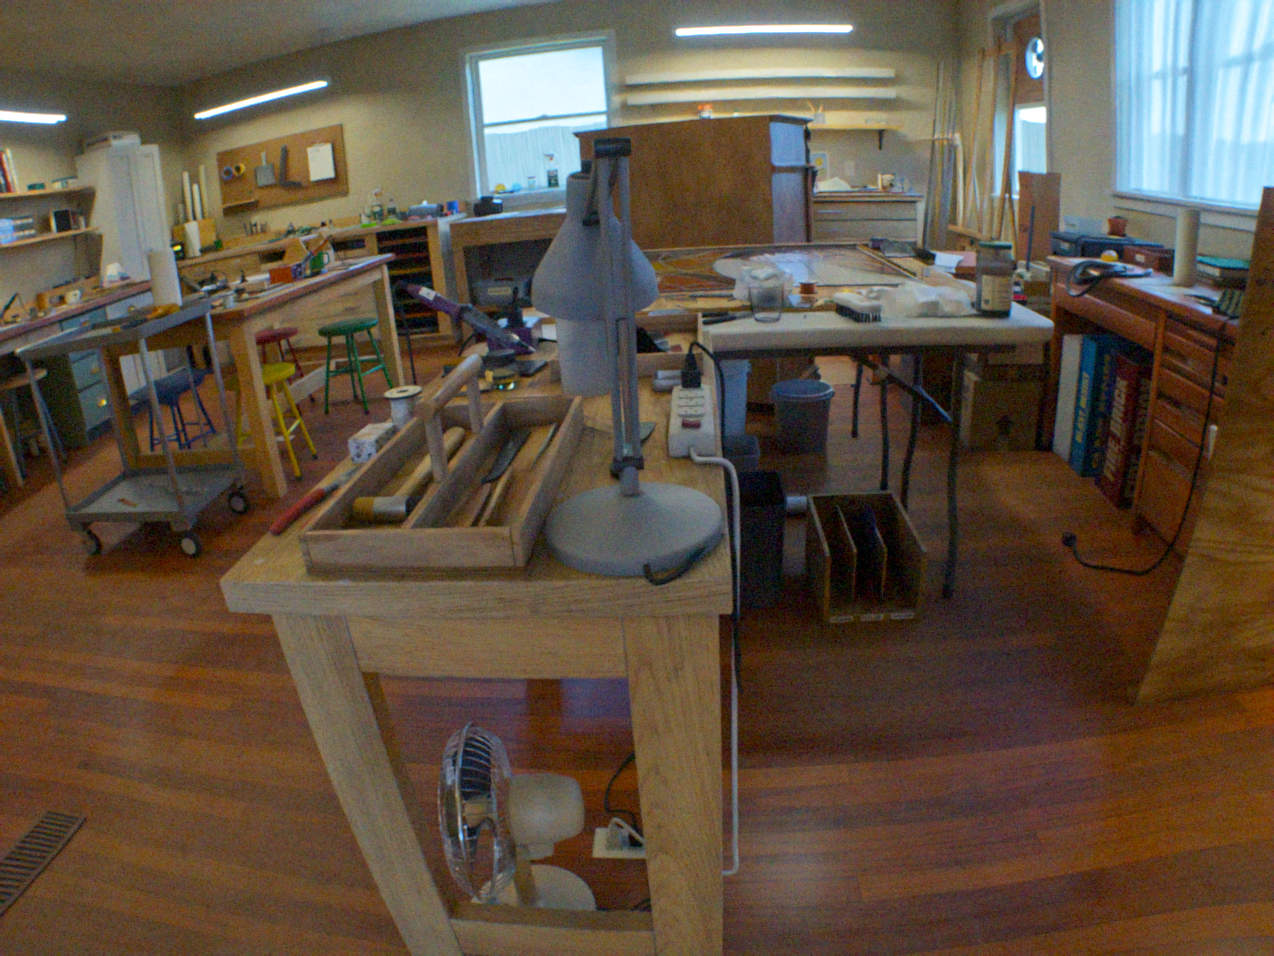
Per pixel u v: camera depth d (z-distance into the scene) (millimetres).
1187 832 1096
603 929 906
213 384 5020
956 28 4809
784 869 1200
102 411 4041
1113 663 1586
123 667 1817
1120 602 1811
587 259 808
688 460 903
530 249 5702
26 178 3803
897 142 5197
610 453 943
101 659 1850
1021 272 3049
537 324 1511
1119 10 2741
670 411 1080
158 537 2625
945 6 4751
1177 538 1858
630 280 613
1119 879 1043
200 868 1193
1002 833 1197
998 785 1309
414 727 1611
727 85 5139
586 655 728
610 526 703
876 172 5298
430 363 4874
